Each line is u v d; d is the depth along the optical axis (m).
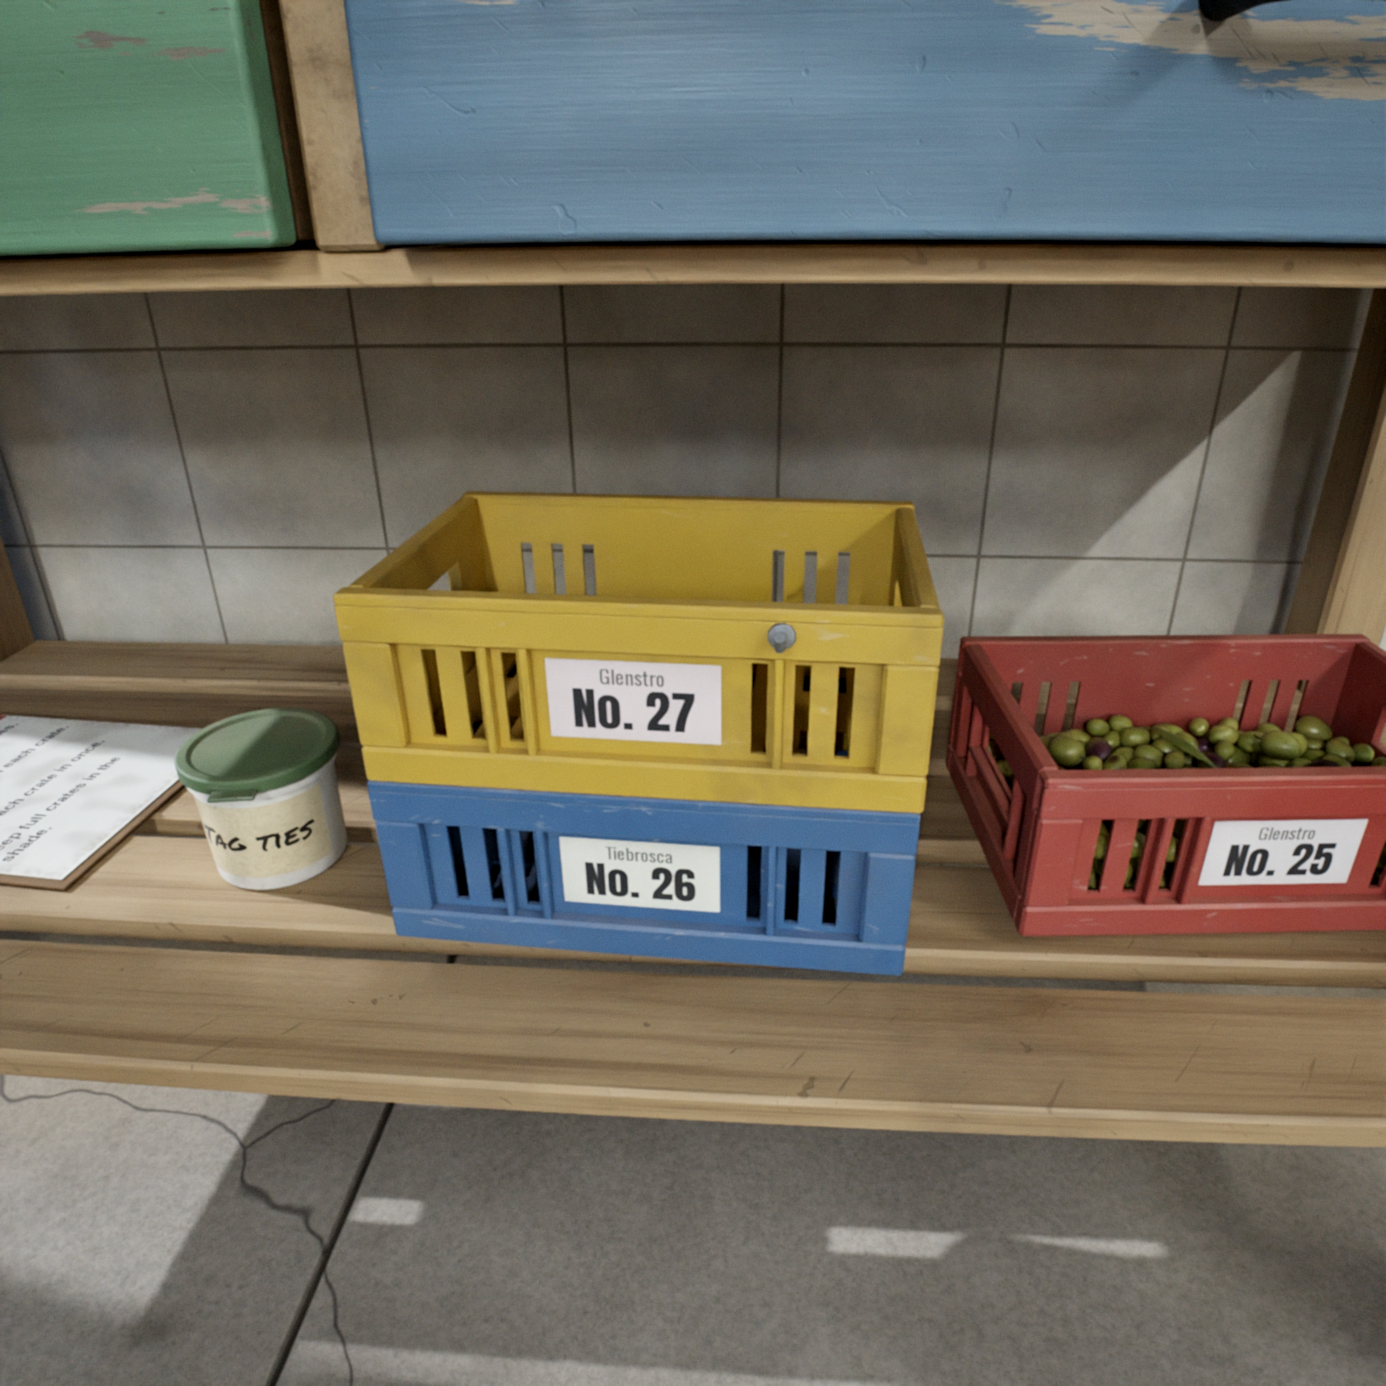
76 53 0.287
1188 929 0.572
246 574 1.023
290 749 0.631
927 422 0.906
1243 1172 0.785
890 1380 0.647
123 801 0.728
